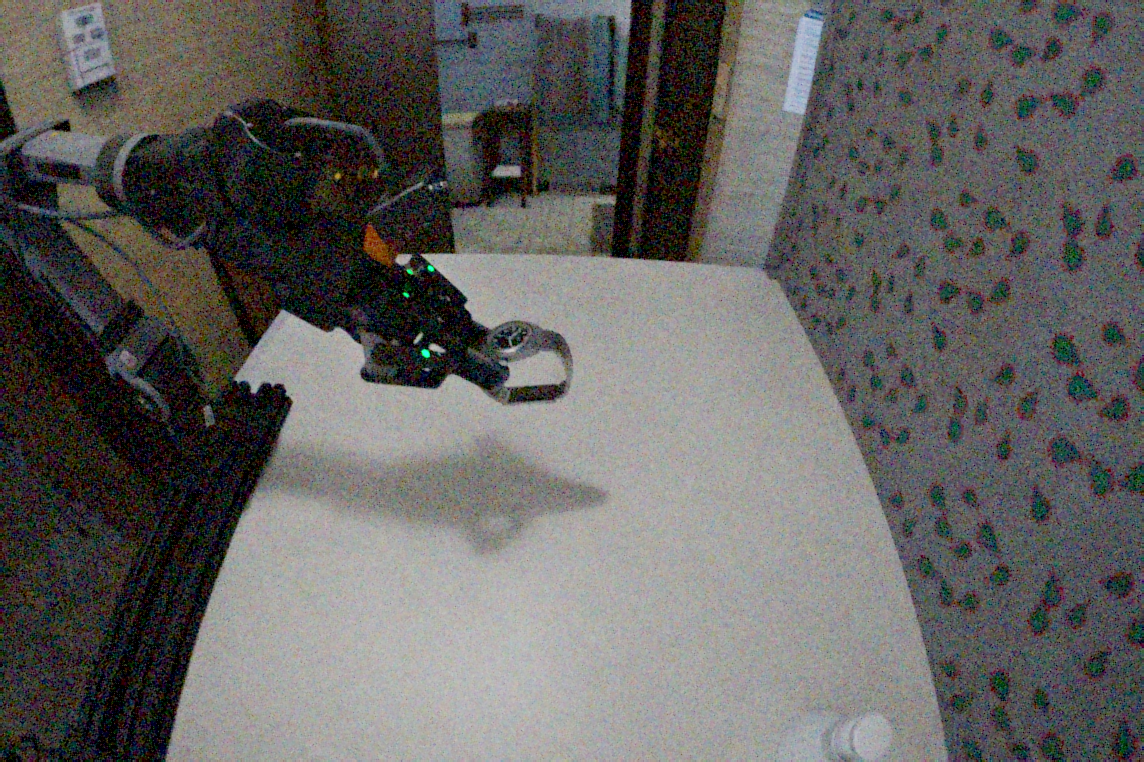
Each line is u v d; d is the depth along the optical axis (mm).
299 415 539
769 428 556
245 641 318
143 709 207
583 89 2609
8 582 747
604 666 347
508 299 738
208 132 213
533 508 468
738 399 592
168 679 251
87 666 699
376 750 270
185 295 676
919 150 387
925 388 405
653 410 575
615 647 361
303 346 639
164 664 248
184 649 282
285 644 326
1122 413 159
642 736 298
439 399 574
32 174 161
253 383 576
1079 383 202
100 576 951
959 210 338
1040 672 176
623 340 672
